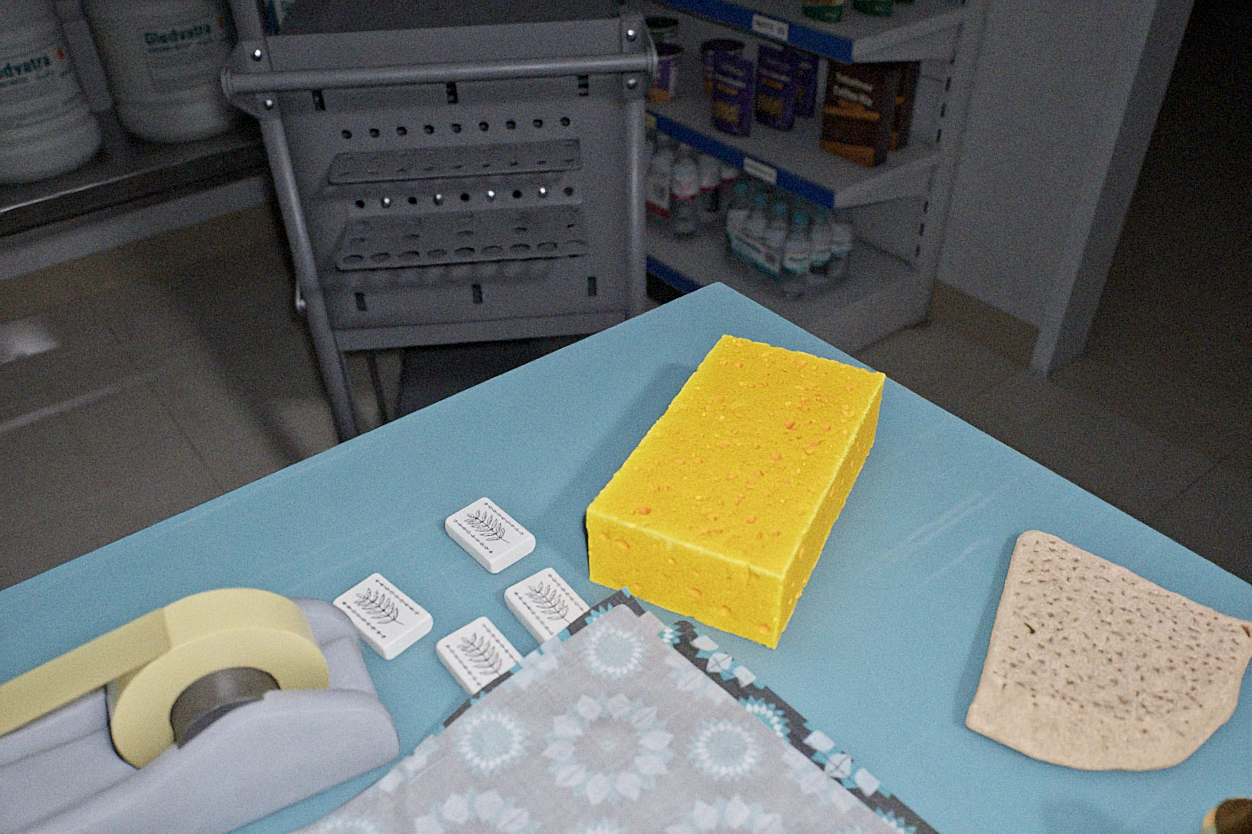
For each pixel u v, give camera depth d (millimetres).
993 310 2094
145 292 2414
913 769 345
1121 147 1768
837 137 1934
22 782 324
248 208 2542
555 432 496
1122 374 2061
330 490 466
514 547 421
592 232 1231
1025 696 354
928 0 1834
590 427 498
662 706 362
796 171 1902
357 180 1080
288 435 1964
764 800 331
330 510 455
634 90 1128
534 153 1125
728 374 462
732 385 455
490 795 336
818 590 410
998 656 371
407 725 363
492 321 1309
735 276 2131
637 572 399
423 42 1086
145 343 2236
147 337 2255
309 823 334
